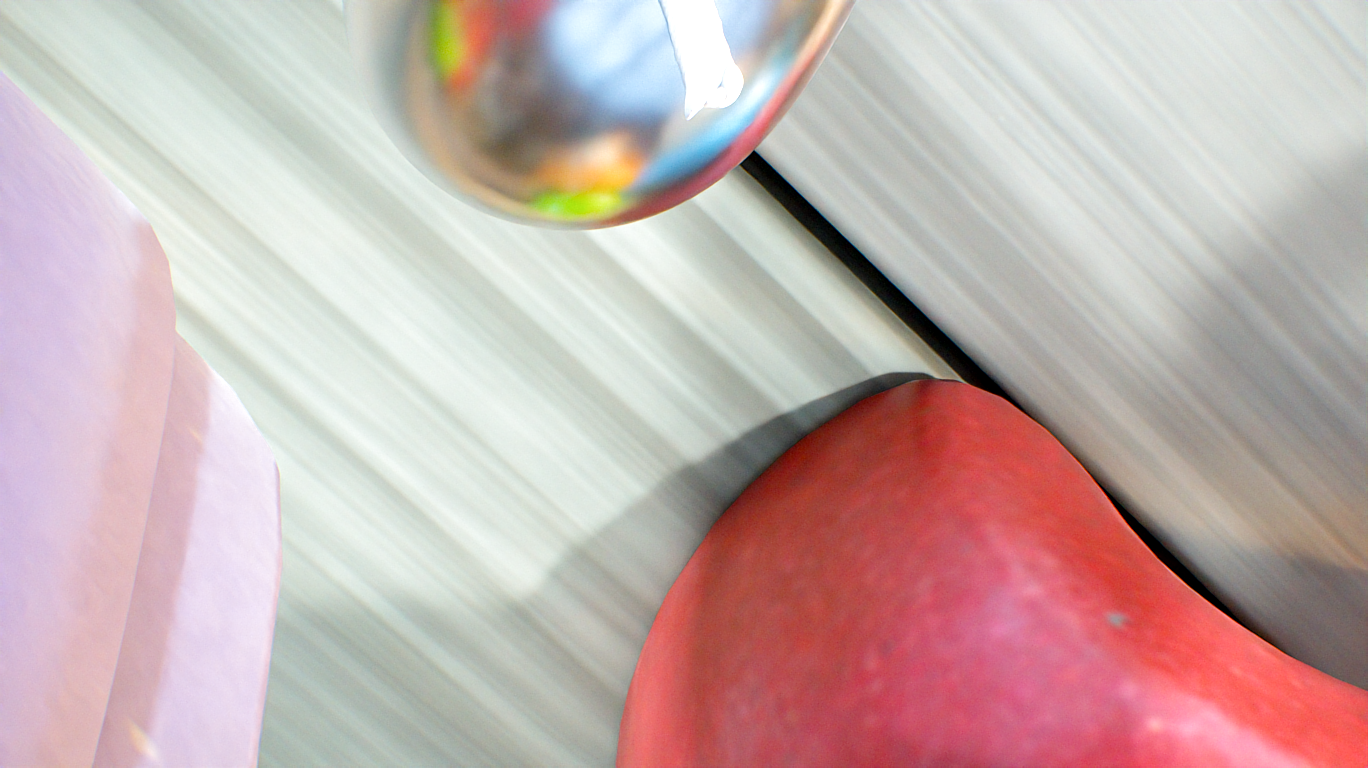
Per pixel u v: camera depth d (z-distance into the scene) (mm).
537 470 251
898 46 235
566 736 264
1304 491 256
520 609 258
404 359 246
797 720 239
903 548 238
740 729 243
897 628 236
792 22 133
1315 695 236
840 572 240
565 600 258
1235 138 240
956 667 233
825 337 247
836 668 238
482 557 255
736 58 133
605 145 136
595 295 244
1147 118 239
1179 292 247
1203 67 237
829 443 248
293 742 263
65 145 52
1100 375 250
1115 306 247
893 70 236
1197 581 270
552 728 264
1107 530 241
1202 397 252
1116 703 229
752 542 248
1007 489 239
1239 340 249
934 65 236
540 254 242
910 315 253
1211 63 237
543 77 134
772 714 241
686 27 123
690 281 244
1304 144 241
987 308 246
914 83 237
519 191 141
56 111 234
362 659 259
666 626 255
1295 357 250
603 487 253
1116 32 235
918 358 250
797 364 248
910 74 236
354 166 237
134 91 233
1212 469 255
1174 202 243
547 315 245
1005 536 235
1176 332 248
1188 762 228
